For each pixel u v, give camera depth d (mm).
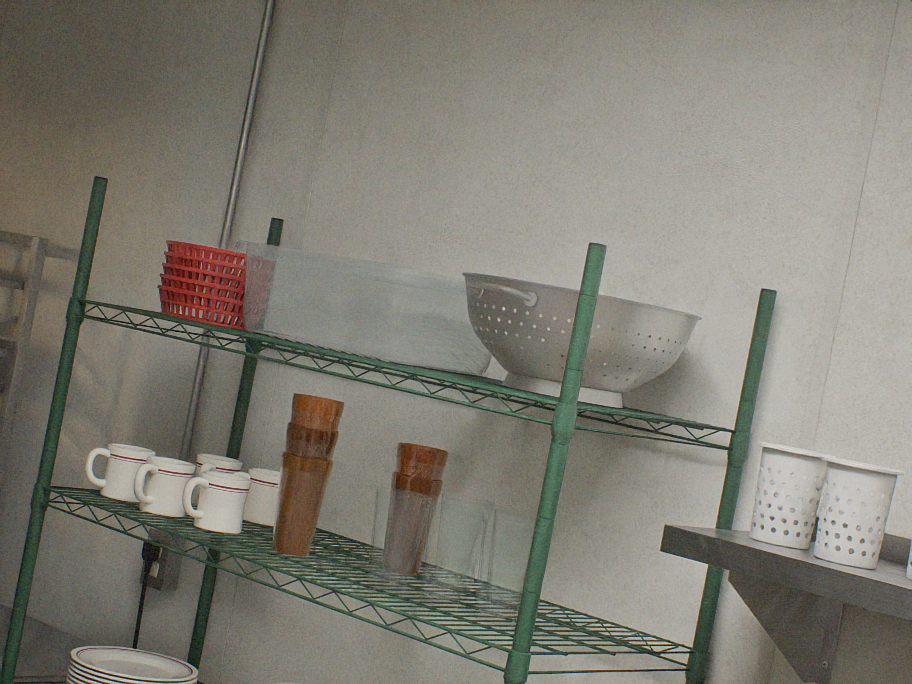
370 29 3464
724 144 2868
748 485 2757
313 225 3504
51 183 4129
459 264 3227
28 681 3336
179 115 3837
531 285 2570
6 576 4054
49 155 4149
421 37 3366
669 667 2813
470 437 3157
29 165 4200
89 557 3855
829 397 2681
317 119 3532
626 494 2912
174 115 3848
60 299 4048
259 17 3696
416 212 3317
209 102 3773
